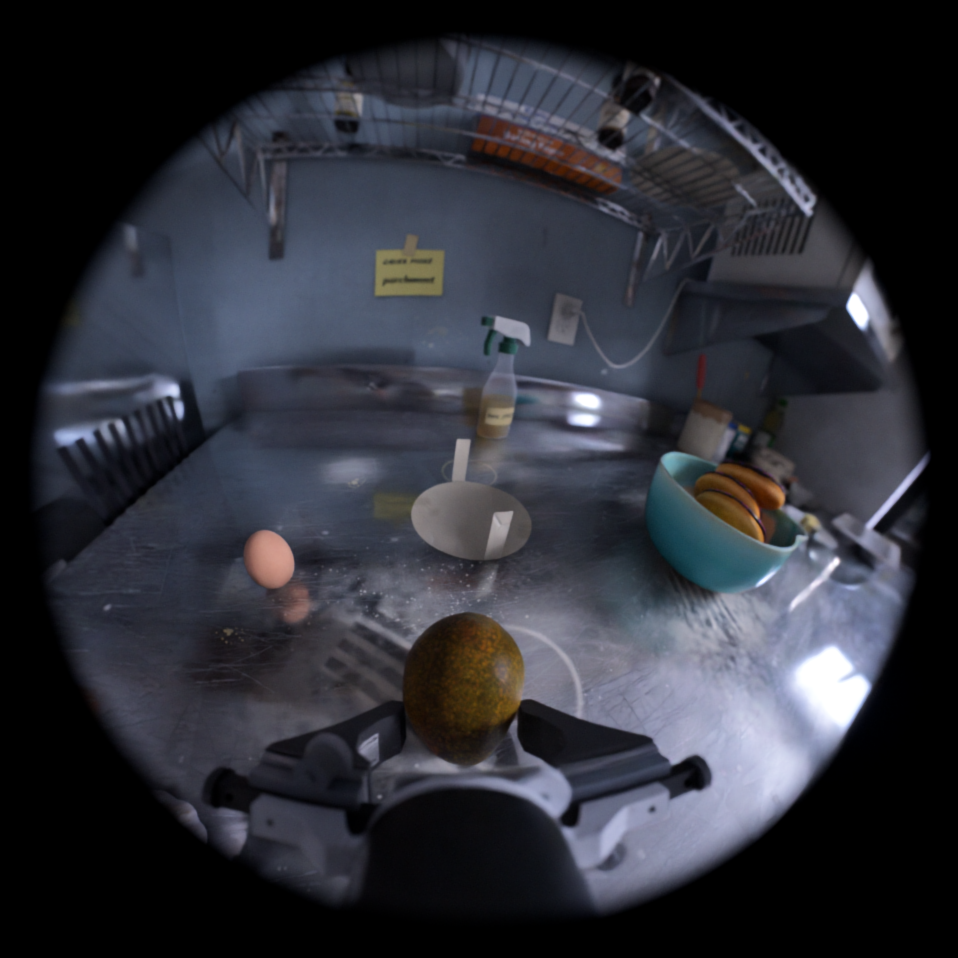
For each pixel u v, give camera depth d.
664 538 0.281
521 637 0.217
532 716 0.119
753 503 0.243
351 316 0.511
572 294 0.560
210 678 0.129
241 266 0.385
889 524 0.430
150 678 0.110
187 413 0.412
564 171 0.360
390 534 0.297
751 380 0.774
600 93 0.167
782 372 0.705
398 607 0.225
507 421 0.536
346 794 0.054
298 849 0.071
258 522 0.270
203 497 0.279
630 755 0.069
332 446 0.438
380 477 0.384
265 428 0.465
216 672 0.134
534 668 0.193
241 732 0.110
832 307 0.243
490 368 0.636
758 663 0.186
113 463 0.247
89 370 0.194
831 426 0.606
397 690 0.164
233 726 0.111
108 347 0.215
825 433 0.629
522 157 0.336
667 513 0.277
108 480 0.240
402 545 0.287
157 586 0.167
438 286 0.509
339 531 0.286
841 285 0.231
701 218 0.455
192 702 0.112
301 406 0.551
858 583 0.291
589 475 0.479
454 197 0.407
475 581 0.262
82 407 0.192
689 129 0.325
